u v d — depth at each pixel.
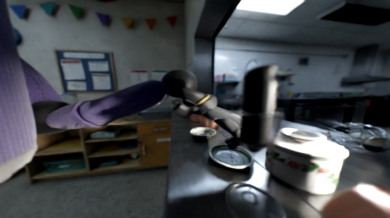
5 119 0.125
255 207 0.143
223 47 2.238
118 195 0.919
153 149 1.174
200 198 0.157
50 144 1.215
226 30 1.967
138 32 1.350
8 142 0.127
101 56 1.316
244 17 1.641
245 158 0.239
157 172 1.189
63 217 0.757
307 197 0.156
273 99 0.110
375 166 0.221
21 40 1.179
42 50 1.225
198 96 0.191
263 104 0.110
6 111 0.126
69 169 1.135
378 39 2.358
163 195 0.915
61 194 0.935
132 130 1.365
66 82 1.304
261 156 0.261
